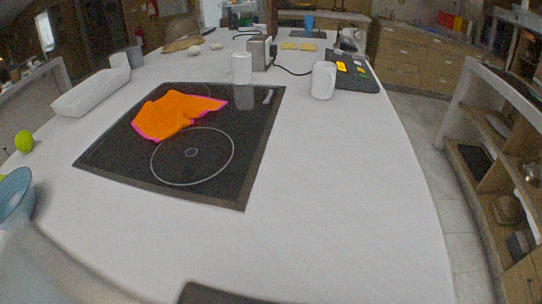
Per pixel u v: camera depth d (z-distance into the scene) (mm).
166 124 473
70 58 3544
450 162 1592
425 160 1663
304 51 920
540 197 615
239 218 296
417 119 2181
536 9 1043
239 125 468
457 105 1462
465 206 1241
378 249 248
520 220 835
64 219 267
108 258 230
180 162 381
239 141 425
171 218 292
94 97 572
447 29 2057
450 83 2372
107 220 279
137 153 401
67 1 2946
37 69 1593
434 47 2171
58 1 2850
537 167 677
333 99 562
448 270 204
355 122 477
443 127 1652
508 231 857
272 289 218
